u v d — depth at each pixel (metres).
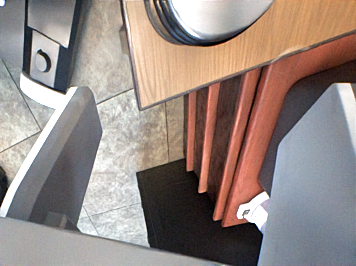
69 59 0.483
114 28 0.526
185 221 0.651
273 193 0.054
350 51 0.218
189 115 0.579
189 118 0.586
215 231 0.581
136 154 0.889
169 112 0.725
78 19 0.419
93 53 0.578
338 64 0.230
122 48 0.526
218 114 0.435
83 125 0.057
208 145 0.510
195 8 0.086
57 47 0.444
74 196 0.064
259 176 0.385
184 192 0.741
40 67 0.455
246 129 0.341
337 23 0.121
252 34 0.131
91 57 0.587
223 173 0.429
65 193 0.057
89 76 0.632
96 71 0.620
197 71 0.153
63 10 0.399
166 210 0.718
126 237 1.456
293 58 0.230
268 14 0.121
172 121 0.754
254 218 0.453
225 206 0.513
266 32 0.129
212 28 0.092
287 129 0.277
